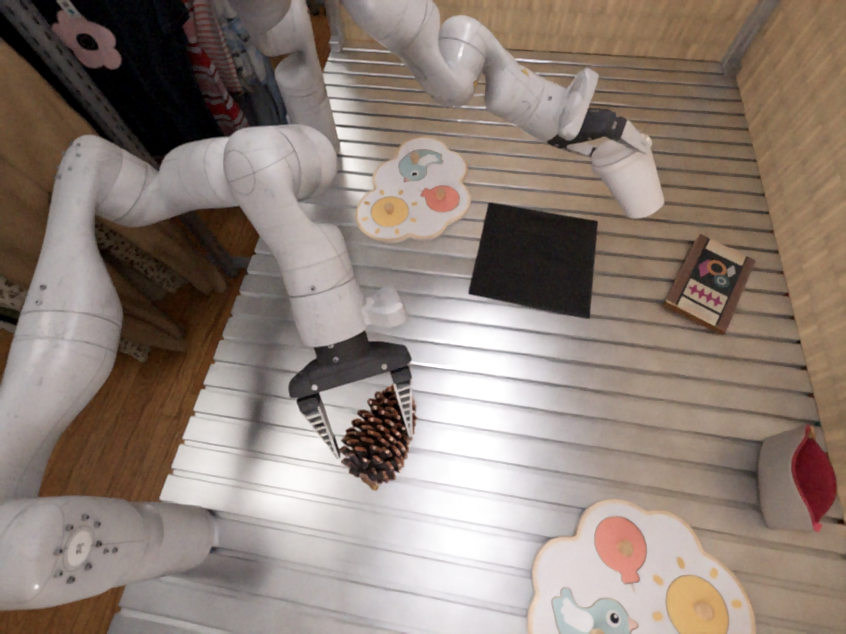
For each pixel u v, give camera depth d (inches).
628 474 26.50
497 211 35.74
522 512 25.84
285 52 30.25
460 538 25.37
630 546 23.73
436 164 37.81
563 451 27.26
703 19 39.73
